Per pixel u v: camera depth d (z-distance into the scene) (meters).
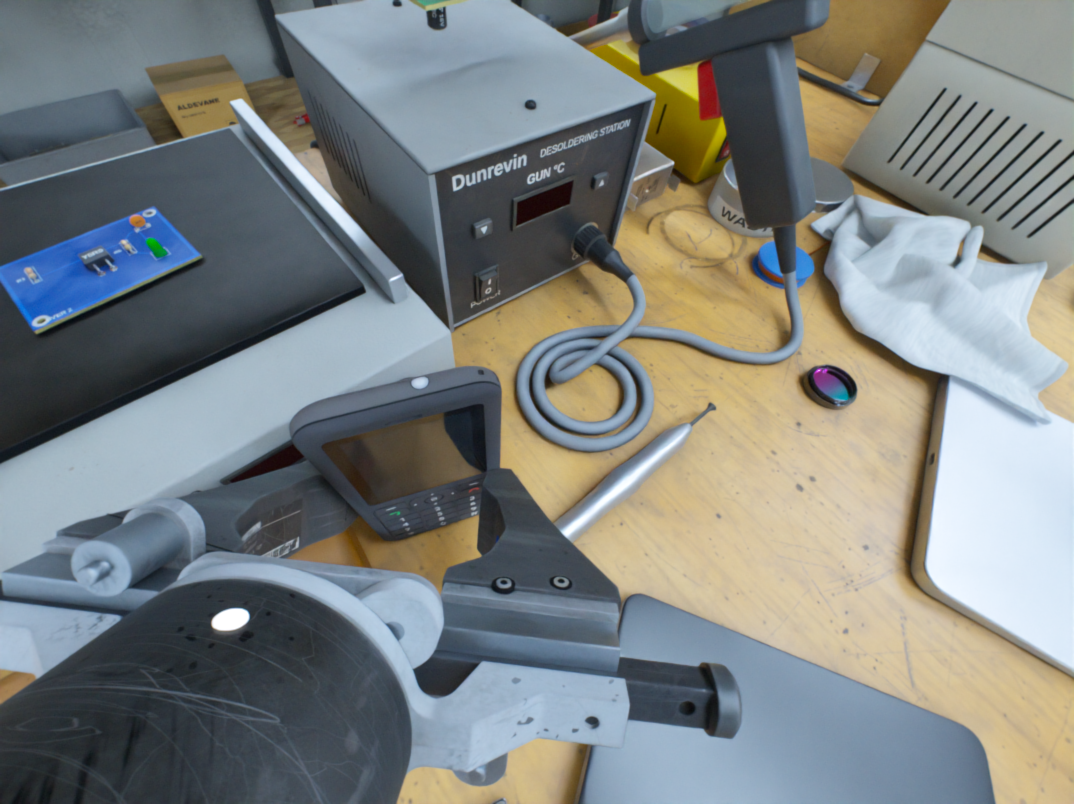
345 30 0.248
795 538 0.232
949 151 0.358
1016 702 0.200
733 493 0.243
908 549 0.233
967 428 0.264
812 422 0.271
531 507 0.145
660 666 0.094
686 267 0.337
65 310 0.192
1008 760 0.188
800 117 0.252
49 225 0.222
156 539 0.093
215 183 0.249
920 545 0.229
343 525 0.164
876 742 0.182
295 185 0.253
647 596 0.205
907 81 0.356
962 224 0.332
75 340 0.188
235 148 0.267
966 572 0.219
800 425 0.269
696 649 0.194
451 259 0.238
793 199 0.263
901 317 0.297
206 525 0.113
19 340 0.186
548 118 0.215
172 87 1.368
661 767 0.170
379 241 0.308
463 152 0.194
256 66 1.742
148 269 0.208
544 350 0.278
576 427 0.249
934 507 0.235
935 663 0.206
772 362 0.289
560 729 0.085
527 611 0.098
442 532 0.220
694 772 0.170
